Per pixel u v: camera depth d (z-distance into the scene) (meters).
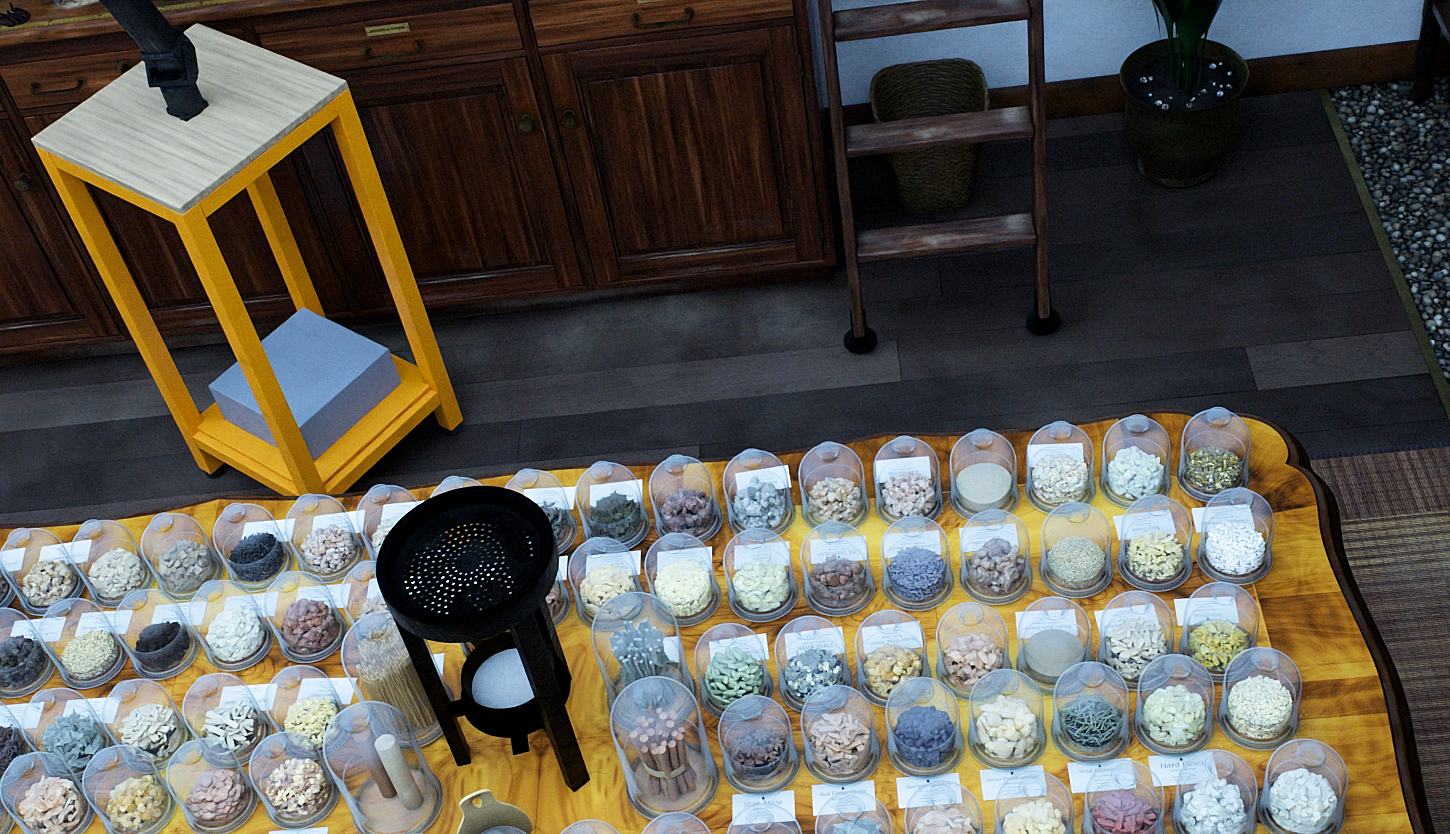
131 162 3.086
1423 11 3.968
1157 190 4.039
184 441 3.903
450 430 3.781
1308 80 4.189
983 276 3.921
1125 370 3.671
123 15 2.956
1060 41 4.119
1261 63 4.156
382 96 3.557
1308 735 2.154
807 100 3.573
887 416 3.672
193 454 3.771
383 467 3.768
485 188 3.732
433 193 3.740
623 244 3.853
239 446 3.648
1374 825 2.062
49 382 4.098
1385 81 4.193
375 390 3.654
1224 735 2.169
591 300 4.023
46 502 3.831
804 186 3.730
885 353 3.799
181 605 2.538
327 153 3.658
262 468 3.612
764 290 3.986
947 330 3.821
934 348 3.789
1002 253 3.964
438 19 3.429
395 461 3.775
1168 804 2.115
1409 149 4.033
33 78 3.519
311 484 3.493
